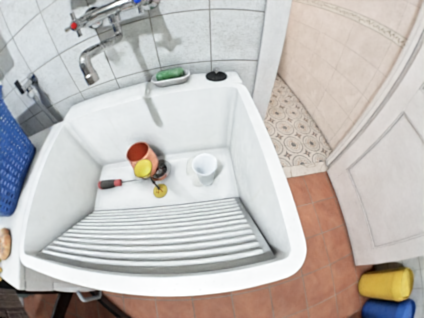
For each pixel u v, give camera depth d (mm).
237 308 752
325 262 856
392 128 534
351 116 1014
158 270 204
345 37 771
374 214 702
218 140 546
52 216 271
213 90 381
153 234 300
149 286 163
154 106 392
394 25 316
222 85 379
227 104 425
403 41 319
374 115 673
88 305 673
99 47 172
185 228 320
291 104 1705
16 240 170
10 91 216
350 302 660
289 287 799
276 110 1632
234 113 434
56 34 186
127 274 182
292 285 804
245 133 356
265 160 261
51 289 212
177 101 393
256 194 323
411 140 416
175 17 270
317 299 727
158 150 542
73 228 320
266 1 244
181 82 380
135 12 233
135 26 265
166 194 496
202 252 238
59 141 326
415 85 308
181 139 516
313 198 1110
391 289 410
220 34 326
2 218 187
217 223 327
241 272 175
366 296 614
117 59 326
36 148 319
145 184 514
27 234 178
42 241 217
